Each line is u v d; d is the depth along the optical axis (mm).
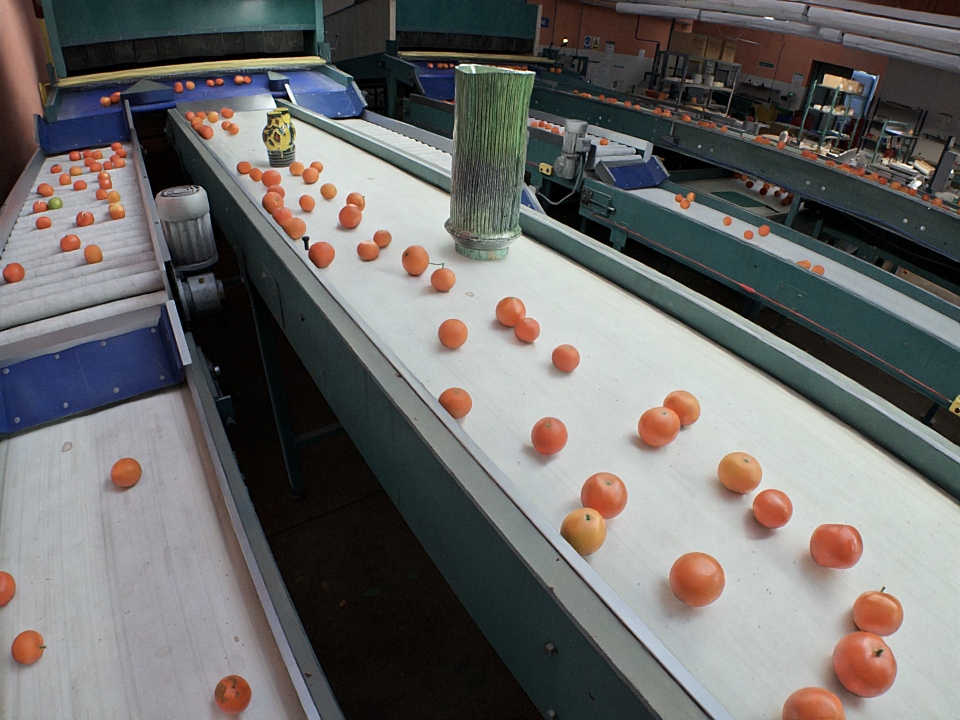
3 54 5352
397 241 1264
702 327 984
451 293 1050
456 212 1148
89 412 1092
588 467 671
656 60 10631
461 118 1022
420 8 4653
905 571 540
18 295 1137
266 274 1175
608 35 10511
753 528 597
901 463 703
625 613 445
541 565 487
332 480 2221
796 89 12925
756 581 534
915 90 8201
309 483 2196
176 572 797
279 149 1751
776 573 543
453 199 1140
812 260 2369
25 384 1023
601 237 4941
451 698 1510
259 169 1779
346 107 3196
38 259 1306
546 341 922
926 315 1979
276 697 655
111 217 1575
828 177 2582
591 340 935
